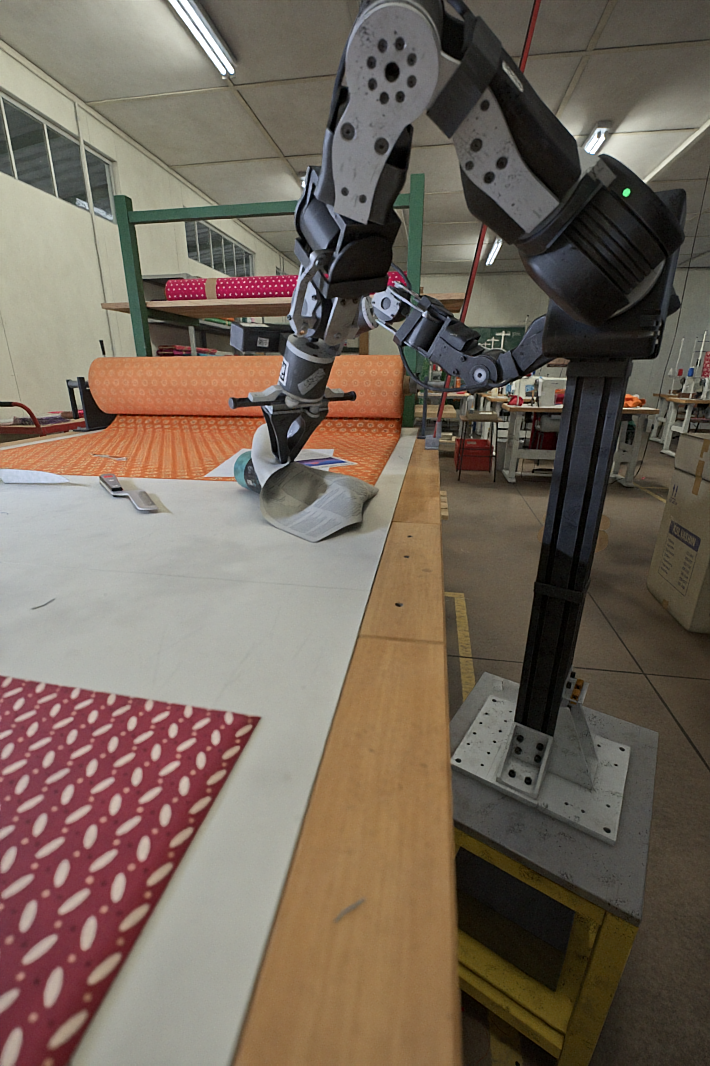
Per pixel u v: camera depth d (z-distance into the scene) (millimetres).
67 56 2926
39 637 312
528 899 759
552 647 657
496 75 289
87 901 155
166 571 416
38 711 242
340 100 357
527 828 640
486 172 331
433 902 156
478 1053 762
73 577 404
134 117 3656
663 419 7341
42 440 1217
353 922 150
